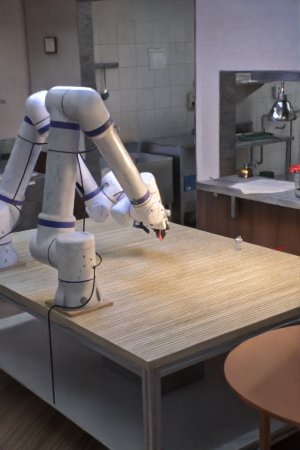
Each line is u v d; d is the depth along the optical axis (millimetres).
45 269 3381
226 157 4176
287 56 3619
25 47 5753
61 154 2847
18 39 5704
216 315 2732
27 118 3406
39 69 5663
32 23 5615
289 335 2570
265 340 2531
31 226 5263
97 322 2700
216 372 3366
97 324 2680
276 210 3867
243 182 3994
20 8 5670
